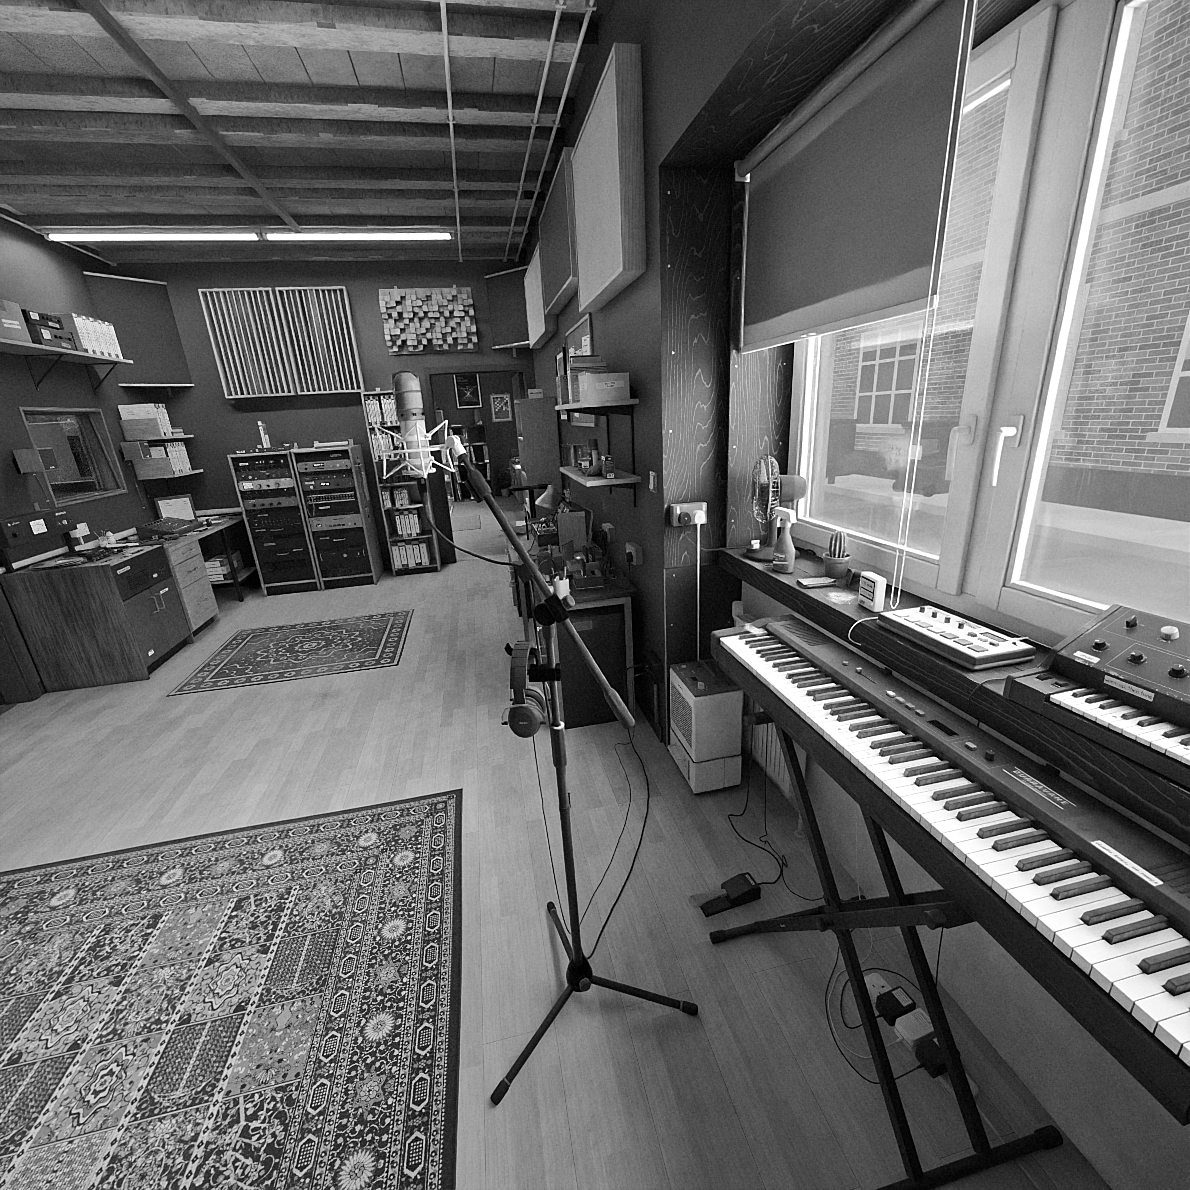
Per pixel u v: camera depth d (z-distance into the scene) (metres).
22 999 1.649
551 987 1.595
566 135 3.183
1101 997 0.676
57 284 4.272
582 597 2.604
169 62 2.452
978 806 0.963
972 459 1.399
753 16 1.253
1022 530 1.305
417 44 2.323
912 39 1.200
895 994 1.447
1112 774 0.915
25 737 3.142
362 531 5.535
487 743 2.810
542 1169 1.212
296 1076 1.410
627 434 2.686
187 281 5.089
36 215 3.978
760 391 2.147
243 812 2.410
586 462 2.900
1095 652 1.025
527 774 2.548
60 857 2.213
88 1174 1.246
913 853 0.978
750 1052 1.406
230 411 5.472
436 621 4.564
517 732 1.217
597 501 3.564
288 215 3.993
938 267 1.197
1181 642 0.958
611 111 2.033
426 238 4.572
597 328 3.016
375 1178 1.210
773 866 1.963
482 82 2.735
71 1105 1.377
